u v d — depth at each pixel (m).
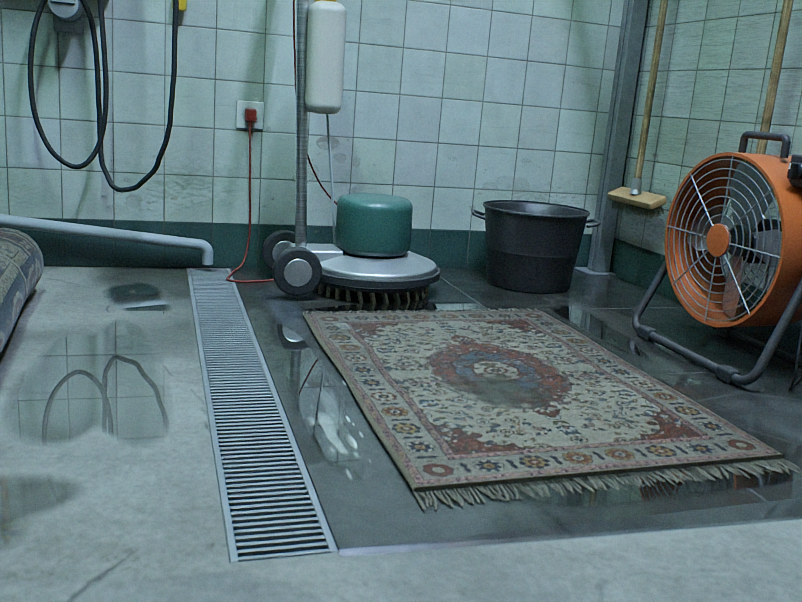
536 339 1.948
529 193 2.796
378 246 2.244
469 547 1.037
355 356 1.723
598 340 2.017
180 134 2.394
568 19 2.667
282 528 1.045
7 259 1.764
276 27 2.395
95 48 2.208
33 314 1.889
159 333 1.824
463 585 0.953
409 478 1.184
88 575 0.911
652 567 1.023
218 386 1.532
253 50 2.392
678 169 2.505
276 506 1.105
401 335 1.901
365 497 1.137
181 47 2.330
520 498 1.167
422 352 1.783
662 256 2.586
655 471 1.277
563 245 2.443
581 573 0.998
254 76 2.413
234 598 0.892
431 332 1.944
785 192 1.680
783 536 1.128
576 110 2.765
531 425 1.413
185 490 1.124
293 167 2.523
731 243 1.810
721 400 1.641
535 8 2.622
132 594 0.884
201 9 2.318
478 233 2.778
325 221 2.601
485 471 1.222
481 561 1.007
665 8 2.424
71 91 2.273
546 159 2.780
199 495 1.113
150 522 1.034
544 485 1.204
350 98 2.519
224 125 2.425
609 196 2.683
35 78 2.236
